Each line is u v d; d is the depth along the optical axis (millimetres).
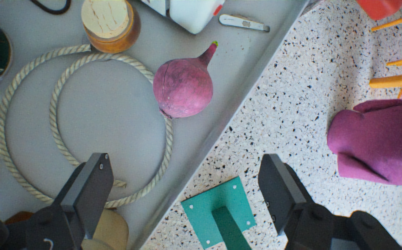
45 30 240
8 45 226
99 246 185
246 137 1209
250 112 1201
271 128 1234
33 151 250
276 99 1224
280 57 1208
